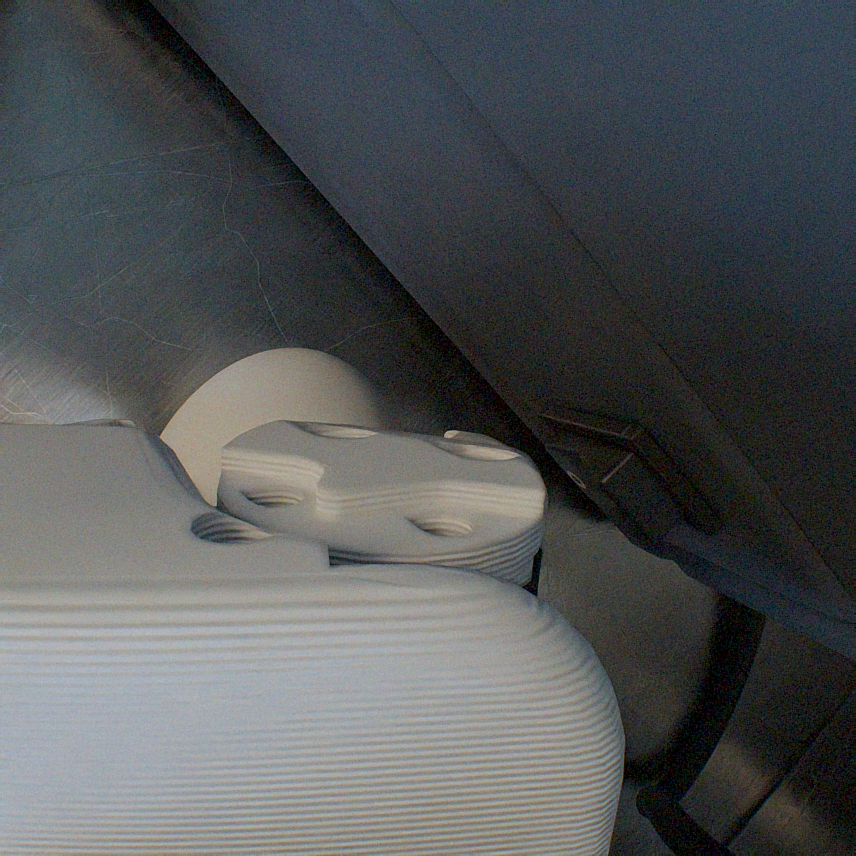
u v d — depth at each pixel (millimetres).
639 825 177
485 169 75
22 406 126
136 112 126
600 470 100
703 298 62
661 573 169
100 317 128
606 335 83
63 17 120
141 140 127
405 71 71
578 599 164
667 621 172
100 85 124
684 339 70
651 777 176
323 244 138
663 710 174
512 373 123
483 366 134
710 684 178
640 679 171
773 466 77
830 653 189
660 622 171
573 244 76
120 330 129
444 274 110
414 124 79
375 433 54
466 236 92
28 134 121
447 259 104
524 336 104
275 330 137
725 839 186
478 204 82
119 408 131
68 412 128
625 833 176
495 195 77
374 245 127
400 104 78
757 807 188
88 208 126
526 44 54
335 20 74
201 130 130
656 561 169
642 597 169
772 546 94
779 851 174
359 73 79
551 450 116
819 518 78
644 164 55
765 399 67
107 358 129
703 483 96
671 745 176
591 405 105
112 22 123
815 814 174
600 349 87
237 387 107
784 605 111
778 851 174
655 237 61
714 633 176
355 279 141
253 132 132
